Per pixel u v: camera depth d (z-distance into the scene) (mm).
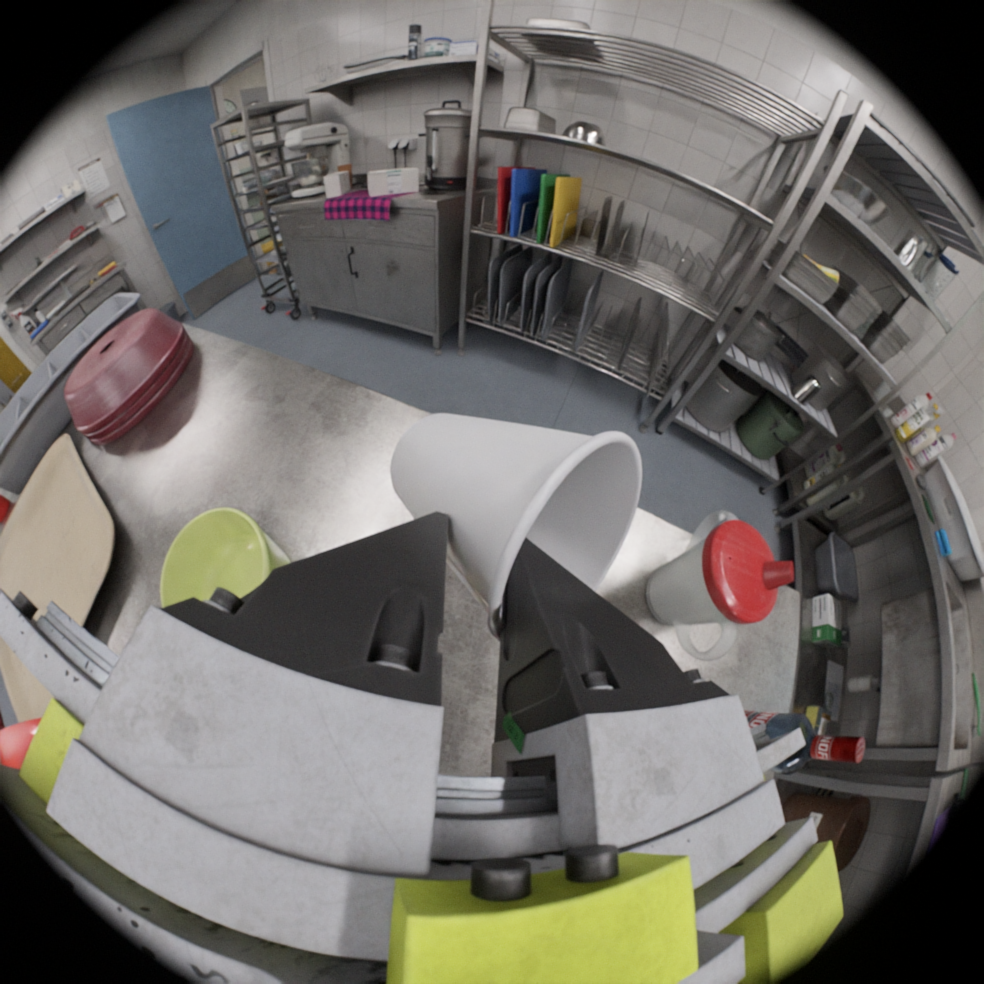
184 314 1961
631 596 237
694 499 1359
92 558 175
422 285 1280
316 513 248
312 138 808
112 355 216
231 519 192
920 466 559
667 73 351
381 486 267
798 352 847
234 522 196
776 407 1135
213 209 1388
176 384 316
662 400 1324
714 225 858
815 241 605
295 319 1833
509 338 1827
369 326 1798
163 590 145
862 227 299
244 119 572
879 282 488
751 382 1159
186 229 1292
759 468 1326
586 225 1169
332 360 1608
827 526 1166
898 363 629
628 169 843
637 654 53
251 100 1748
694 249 1004
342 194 1024
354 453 282
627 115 626
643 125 637
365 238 1137
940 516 374
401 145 992
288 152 1129
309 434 288
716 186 709
